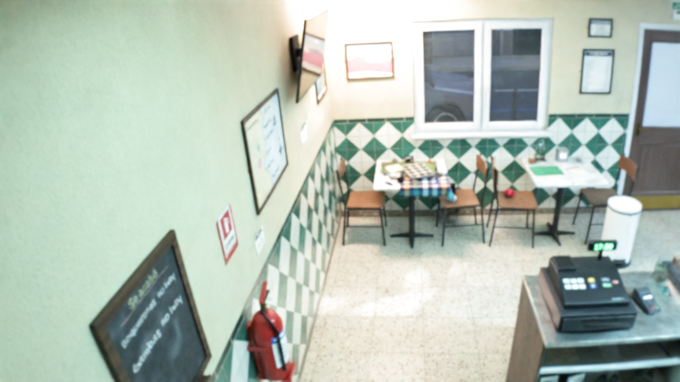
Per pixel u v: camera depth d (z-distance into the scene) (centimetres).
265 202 240.1
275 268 260.7
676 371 211.0
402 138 476.3
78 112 101.2
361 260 442.5
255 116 228.4
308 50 284.0
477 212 500.6
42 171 89.5
